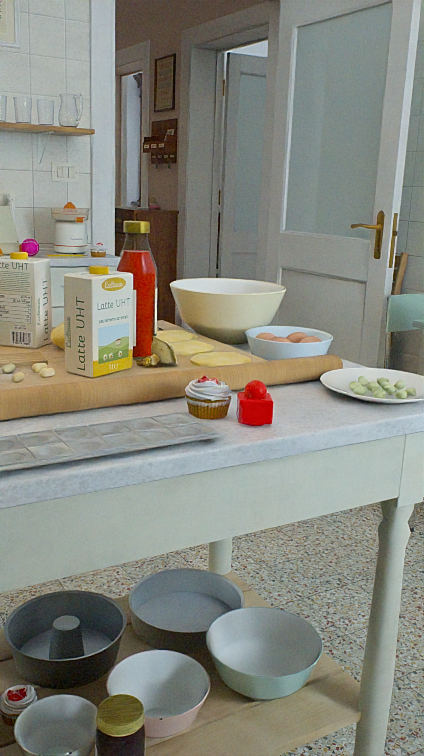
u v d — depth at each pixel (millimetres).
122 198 6448
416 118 3138
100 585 2146
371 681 1287
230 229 5153
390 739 1583
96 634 1509
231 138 4980
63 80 2983
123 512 914
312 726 1277
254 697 1286
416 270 3226
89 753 1151
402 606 2099
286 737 1248
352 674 1792
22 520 846
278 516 1050
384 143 2892
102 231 3214
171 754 1201
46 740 1202
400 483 1168
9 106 2902
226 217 5113
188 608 1615
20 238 3053
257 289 1630
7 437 880
